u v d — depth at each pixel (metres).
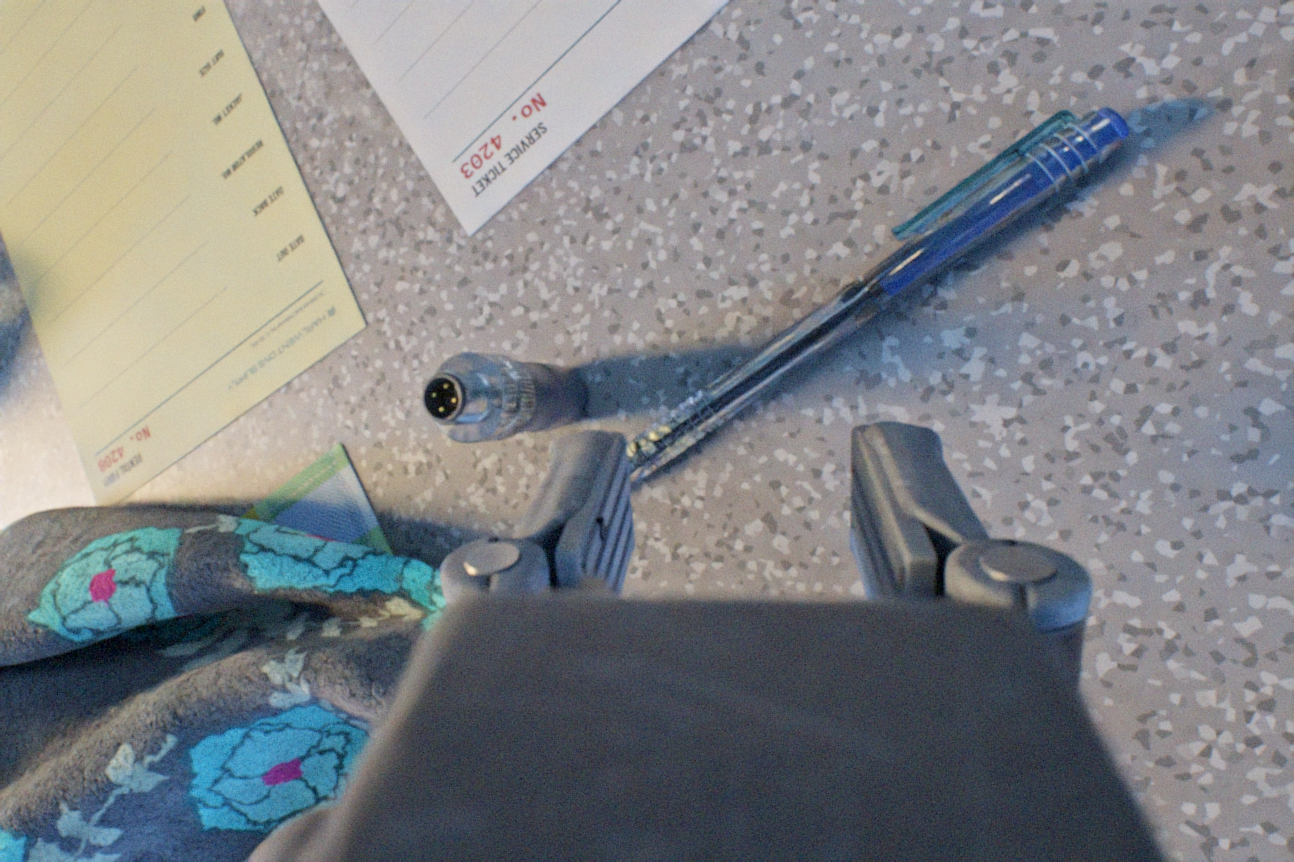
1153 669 0.172
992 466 0.185
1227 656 0.167
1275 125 0.162
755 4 0.206
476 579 0.115
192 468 0.299
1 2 0.344
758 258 0.207
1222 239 0.166
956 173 0.187
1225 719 0.167
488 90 0.240
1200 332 0.168
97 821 0.222
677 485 0.218
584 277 0.229
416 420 0.255
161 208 0.303
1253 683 0.165
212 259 0.292
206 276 0.293
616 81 0.223
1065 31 0.177
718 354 0.212
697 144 0.214
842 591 0.200
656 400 0.220
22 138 0.340
